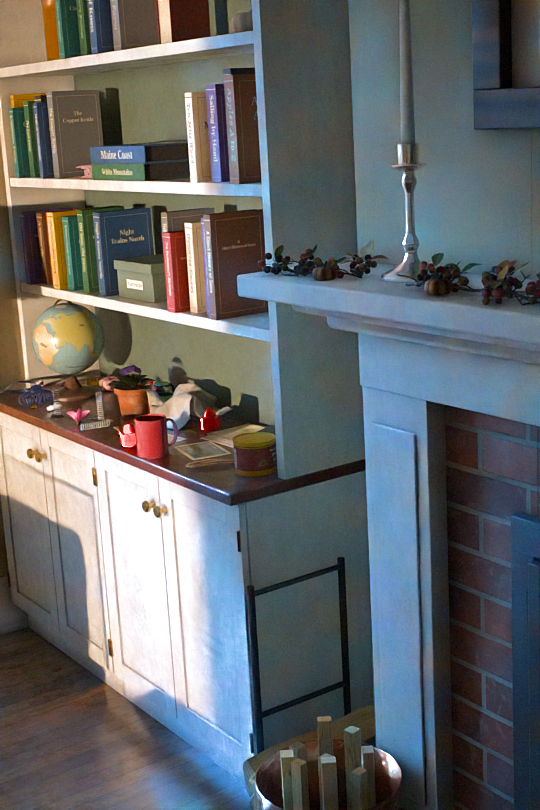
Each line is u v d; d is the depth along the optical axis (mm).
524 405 1758
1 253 3925
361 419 2964
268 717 2941
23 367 4031
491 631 1967
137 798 3073
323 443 2906
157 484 3099
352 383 2929
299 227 2766
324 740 2161
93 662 3760
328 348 2870
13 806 3068
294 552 2907
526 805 1937
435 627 2033
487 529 1932
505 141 1772
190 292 3114
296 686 2977
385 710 2167
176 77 3411
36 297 3954
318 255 2810
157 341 3766
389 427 2020
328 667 3028
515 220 1783
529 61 1700
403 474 2009
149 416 3150
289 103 2698
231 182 2808
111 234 3472
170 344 3704
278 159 2704
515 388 1767
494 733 2005
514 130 1754
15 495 3924
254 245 3010
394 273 1831
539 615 1815
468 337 1693
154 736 3376
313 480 2906
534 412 1744
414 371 1942
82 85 3870
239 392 3433
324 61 2735
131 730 3416
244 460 2882
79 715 3519
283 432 2832
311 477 2901
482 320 1555
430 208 1926
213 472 2948
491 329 1545
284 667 2945
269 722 2945
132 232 3511
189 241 3074
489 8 1711
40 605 3916
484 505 1927
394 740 2161
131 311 3335
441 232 1915
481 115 1759
